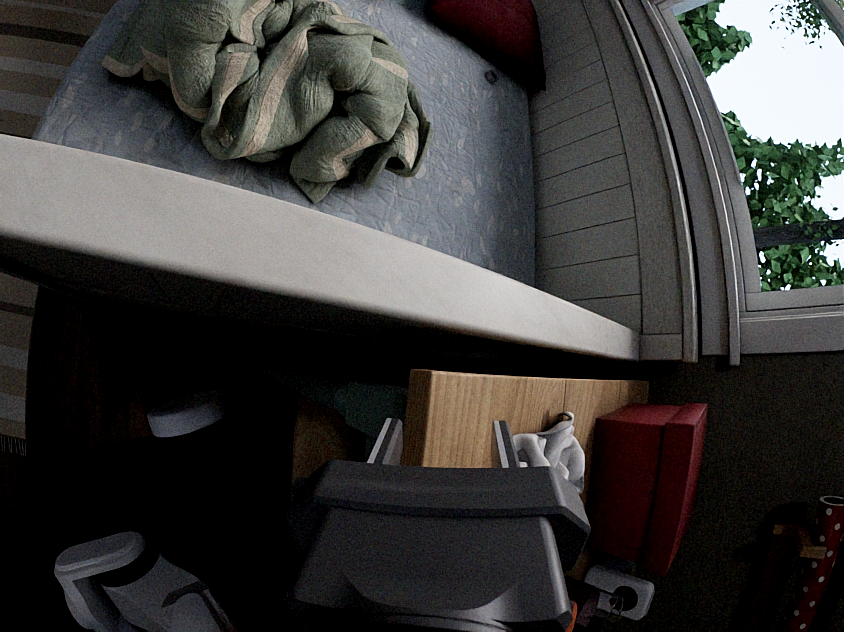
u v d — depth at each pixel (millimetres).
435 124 566
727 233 432
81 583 301
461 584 75
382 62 359
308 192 413
